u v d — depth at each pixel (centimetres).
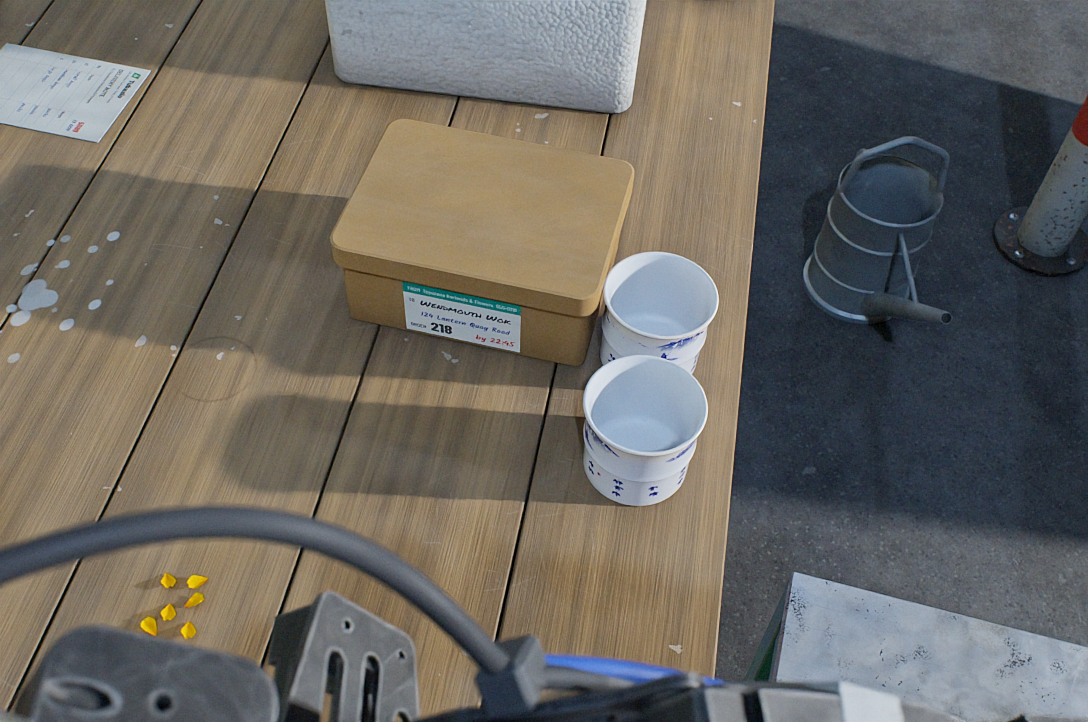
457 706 70.9
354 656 32.3
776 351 188.9
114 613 74.0
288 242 94.6
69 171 98.9
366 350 87.9
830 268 188.9
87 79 106.2
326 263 93.3
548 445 83.0
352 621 32.8
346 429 83.4
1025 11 249.8
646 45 112.3
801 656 87.5
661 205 98.6
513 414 84.6
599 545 78.1
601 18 97.3
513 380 86.6
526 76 103.3
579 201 85.8
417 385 86.0
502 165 88.0
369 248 82.2
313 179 99.3
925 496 172.6
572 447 83.0
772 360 187.7
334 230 83.2
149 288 91.0
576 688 26.6
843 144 221.0
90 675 22.0
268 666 72.1
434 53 102.7
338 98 106.0
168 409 83.9
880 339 191.2
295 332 88.8
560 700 26.0
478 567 76.8
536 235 83.5
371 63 104.6
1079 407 183.8
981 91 232.3
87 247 93.5
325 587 75.6
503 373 86.9
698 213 98.2
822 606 90.1
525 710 24.9
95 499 79.1
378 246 82.3
